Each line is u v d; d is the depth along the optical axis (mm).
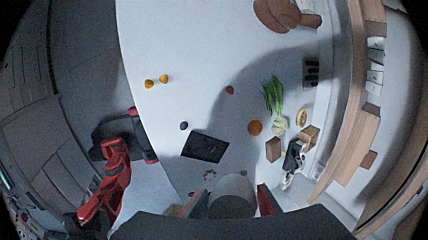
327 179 352
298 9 222
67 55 539
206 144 421
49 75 433
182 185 461
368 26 115
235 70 357
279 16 250
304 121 569
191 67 309
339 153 295
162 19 227
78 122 837
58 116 595
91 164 1040
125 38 213
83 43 590
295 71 450
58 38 387
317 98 575
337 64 397
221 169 502
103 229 303
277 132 490
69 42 494
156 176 1457
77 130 853
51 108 500
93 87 811
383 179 224
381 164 247
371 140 207
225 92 375
